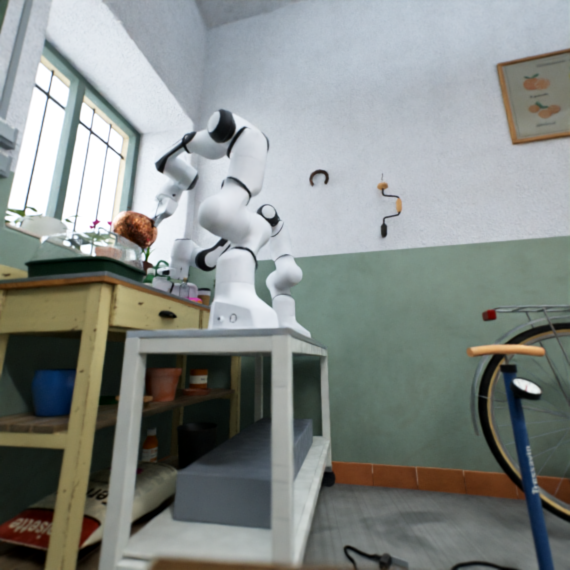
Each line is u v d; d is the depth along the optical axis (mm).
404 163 1861
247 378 1777
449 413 1508
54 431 765
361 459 1549
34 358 1030
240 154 934
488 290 1595
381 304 1702
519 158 1713
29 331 856
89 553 841
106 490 944
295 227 1927
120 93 1950
